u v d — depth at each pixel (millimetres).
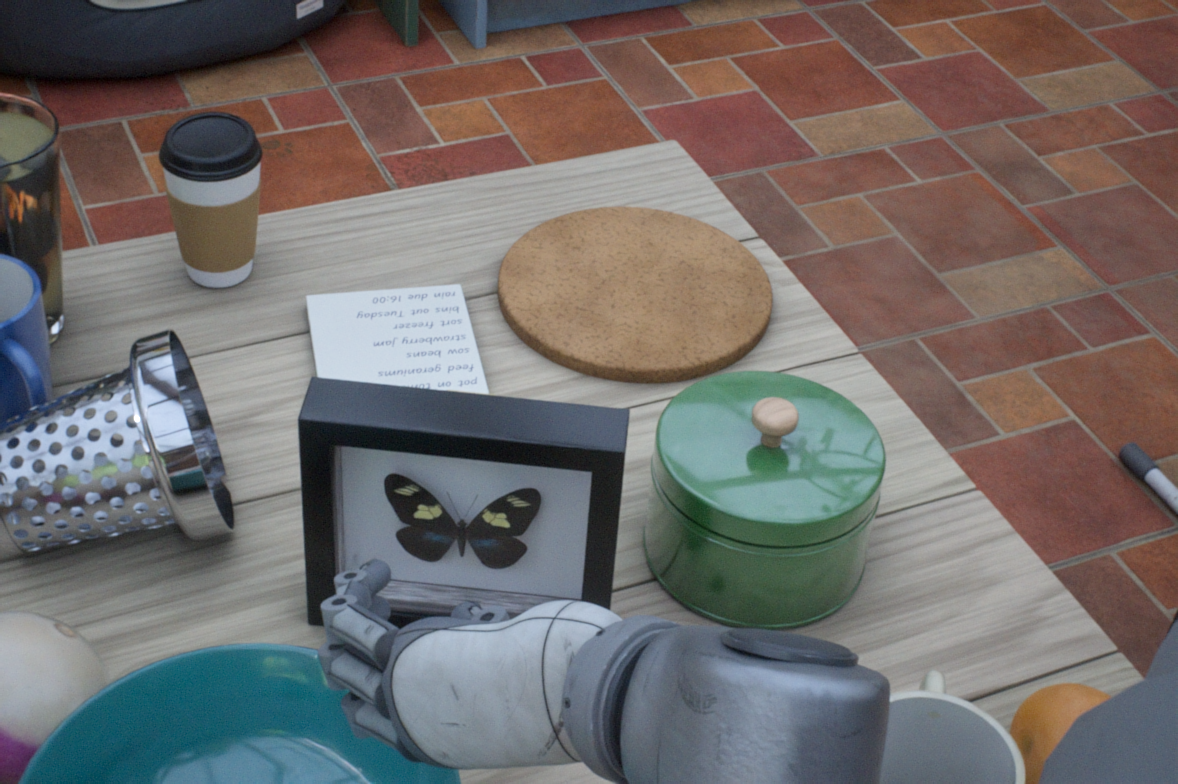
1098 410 2408
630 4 3193
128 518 1030
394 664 746
